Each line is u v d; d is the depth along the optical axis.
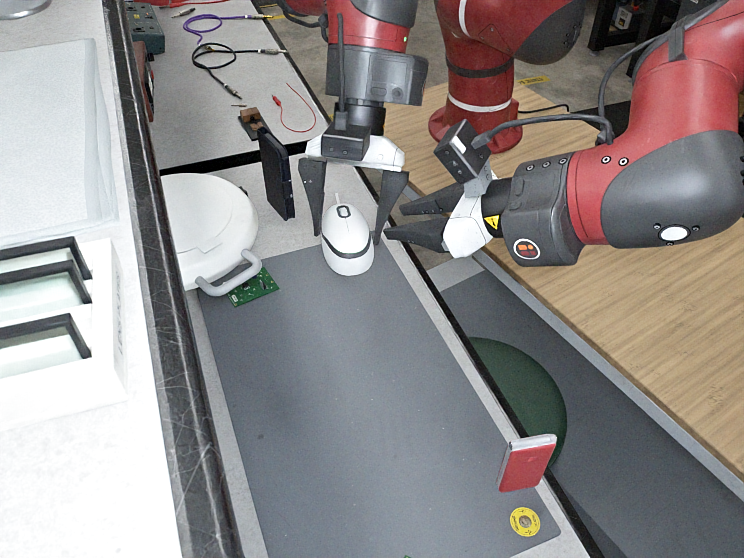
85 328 0.266
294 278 1.020
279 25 3.662
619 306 0.971
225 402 0.847
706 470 1.343
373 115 0.640
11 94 0.447
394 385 0.868
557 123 1.369
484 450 0.795
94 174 0.375
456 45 1.162
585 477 1.332
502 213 0.550
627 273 1.025
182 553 0.215
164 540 0.218
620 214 0.470
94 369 0.243
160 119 1.387
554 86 3.135
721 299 0.983
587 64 3.322
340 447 0.797
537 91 3.094
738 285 1.006
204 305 0.975
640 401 0.884
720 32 0.479
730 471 0.786
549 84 3.150
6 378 0.239
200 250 0.639
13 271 0.251
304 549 0.703
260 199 1.175
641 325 0.942
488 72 1.183
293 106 1.430
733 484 0.789
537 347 1.592
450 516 0.732
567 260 0.504
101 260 0.288
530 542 0.710
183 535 0.220
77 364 0.244
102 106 0.436
